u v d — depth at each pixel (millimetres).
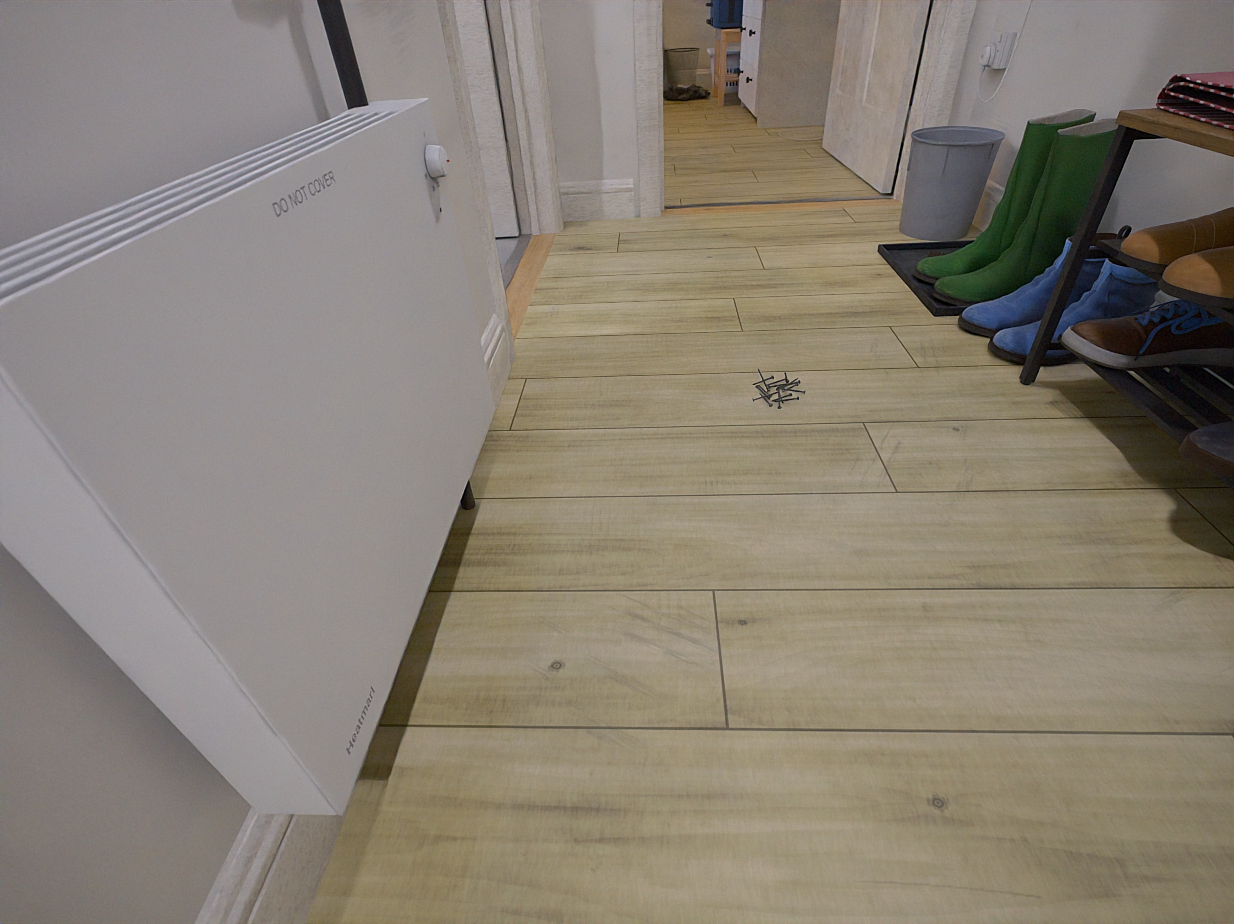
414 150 614
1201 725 631
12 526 275
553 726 670
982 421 1076
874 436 1059
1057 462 977
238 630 347
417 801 614
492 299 1246
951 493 933
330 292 451
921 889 532
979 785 597
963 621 748
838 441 1053
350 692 469
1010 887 529
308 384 420
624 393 1219
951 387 1170
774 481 978
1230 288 774
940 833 566
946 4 1781
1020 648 714
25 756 320
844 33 2520
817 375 1233
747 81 3391
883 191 2206
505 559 874
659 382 1245
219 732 384
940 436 1048
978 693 673
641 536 896
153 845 399
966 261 1513
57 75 344
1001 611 757
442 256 689
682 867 555
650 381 1250
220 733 385
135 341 282
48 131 339
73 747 346
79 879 348
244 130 501
